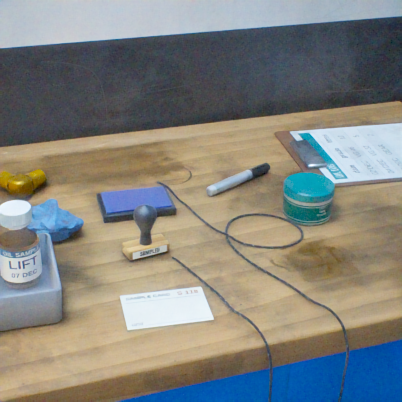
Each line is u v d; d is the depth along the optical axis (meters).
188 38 1.407
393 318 0.955
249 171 1.264
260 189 1.243
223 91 1.480
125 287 0.999
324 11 1.470
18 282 0.971
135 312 0.950
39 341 0.902
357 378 0.999
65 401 0.847
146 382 0.872
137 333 0.918
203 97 1.473
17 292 0.979
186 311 0.953
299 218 1.141
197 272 1.033
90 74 1.379
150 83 1.424
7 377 0.847
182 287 1.002
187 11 1.383
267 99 1.520
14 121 1.374
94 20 1.336
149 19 1.367
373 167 1.311
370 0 1.491
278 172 1.297
